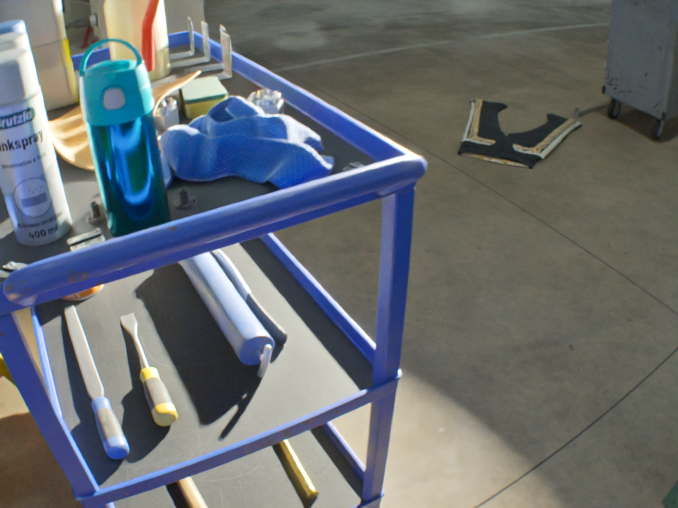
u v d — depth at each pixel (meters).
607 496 1.088
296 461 1.074
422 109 3.209
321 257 2.049
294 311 0.989
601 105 3.166
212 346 0.924
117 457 0.718
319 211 0.601
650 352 1.470
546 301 1.741
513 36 4.697
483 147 2.680
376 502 0.985
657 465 1.124
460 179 2.479
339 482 1.042
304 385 0.840
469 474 1.228
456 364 1.553
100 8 2.025
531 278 1.851
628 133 2.850
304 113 0.850
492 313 1.722
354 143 0.746
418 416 1.407
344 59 4.126
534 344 1.582
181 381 0.859
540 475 1.188
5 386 1.547
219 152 0.659
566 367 1.483
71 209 0.644
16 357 0.516
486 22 5.167
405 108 3.231
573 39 4.679
